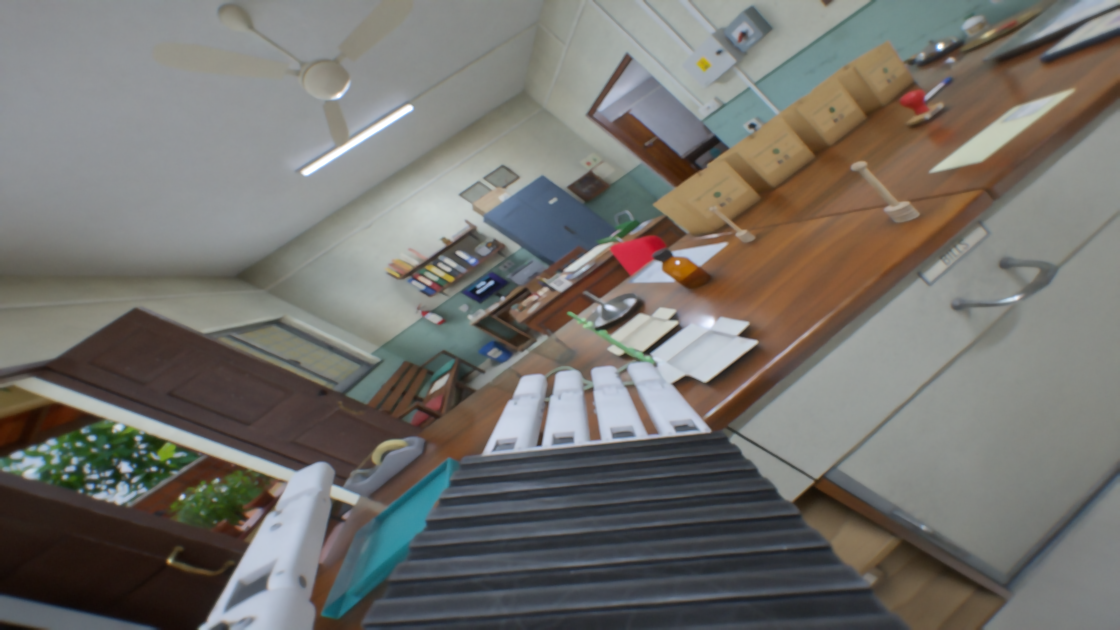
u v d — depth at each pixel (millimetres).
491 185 3841
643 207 4302
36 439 3104
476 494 76
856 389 358
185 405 1551
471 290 3756
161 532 775
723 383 319
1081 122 350
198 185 2038
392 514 487
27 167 1380
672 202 716
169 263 2543
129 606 785
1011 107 433
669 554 54
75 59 1176
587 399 447
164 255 2423
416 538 65
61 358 1424
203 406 1576
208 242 2616
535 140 3880
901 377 372
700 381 341
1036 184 377
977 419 459
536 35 2906
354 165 2953
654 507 66
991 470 483
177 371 1525
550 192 3552
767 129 714
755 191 789
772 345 323
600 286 2053
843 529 497
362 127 2542
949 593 562
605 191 4157
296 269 3506
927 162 442
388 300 3766
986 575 516
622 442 90
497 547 61
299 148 2310
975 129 440
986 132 416
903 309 357
